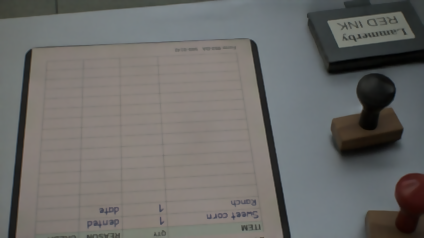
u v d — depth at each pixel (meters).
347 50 0.791
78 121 0.735
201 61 0.792
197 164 0.706
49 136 0.723
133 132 0.729
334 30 0.810
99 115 0.741
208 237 0.657
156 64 0.787
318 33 0.806
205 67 0.786
